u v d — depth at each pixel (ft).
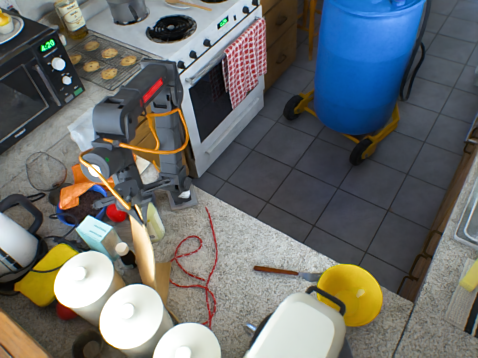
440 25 10.715
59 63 4.685
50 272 3.400
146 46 5.875
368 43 6.350
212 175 8.099
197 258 3.614
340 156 8.127
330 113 7.838
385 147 8.176
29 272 3.414
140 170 4.319
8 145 4.646
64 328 3.312
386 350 2.995
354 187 7.612
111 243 3.516
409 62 6.906
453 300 3.178
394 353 2.988
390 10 6.042
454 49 10.013
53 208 4.117
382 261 6.622
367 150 7.620
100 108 2.472
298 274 3.392
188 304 3.351
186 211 3.951
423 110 8.753
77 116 5.007
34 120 4.797
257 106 8.751
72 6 5.794
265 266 3.508
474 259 3.385
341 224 7.128
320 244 6.915
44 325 3.342
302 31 11.097
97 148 2.432
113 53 5.685
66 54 4.793
